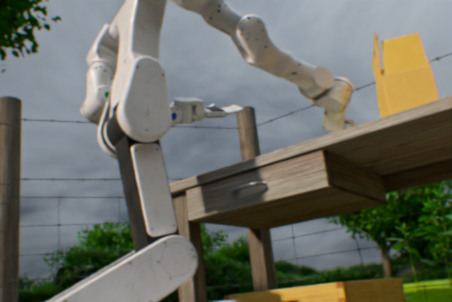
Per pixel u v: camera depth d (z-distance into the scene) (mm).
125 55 1417
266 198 1398
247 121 2513
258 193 1419
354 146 1329
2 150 2068
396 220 38515
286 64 1429
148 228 1257
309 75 1453
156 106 1324
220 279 25507
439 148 1442
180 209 1631
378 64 1322
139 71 1328
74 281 17954
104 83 1570
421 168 1630
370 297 1369
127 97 1281
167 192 1321
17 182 2066
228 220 1642
